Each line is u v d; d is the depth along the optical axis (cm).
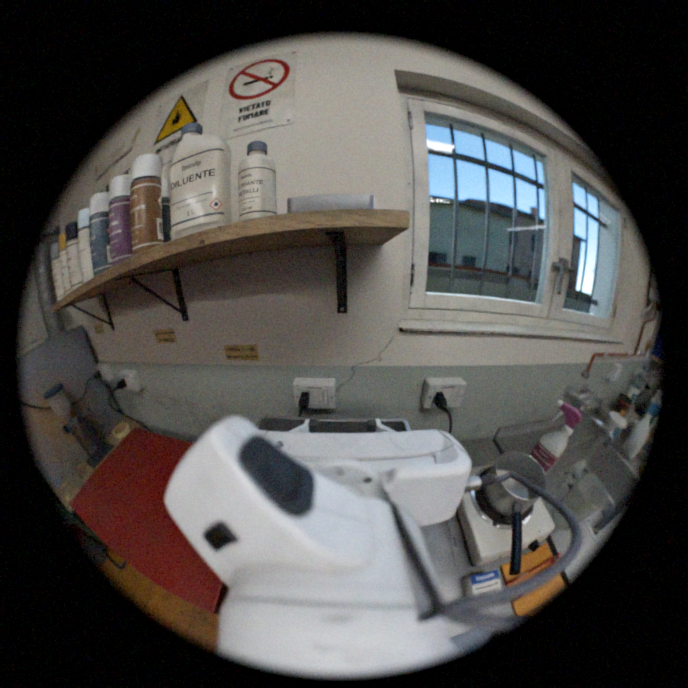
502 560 25.2
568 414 35.2
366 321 47.4
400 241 39.1
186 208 22.0
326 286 44.3
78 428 39.9
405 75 19.6
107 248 24.6
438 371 52.2
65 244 21.1
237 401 61.0
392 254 40.4
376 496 11.4
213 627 35.1
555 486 37.0
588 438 46.9
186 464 5.5
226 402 61.6
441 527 38.0
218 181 21.4
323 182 34.3
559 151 22.4
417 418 59.9
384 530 5.8
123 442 56.0
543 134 21.4
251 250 35.9
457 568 27.3
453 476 10.2
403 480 10.3
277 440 16.0
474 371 51.6
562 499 32.1
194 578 23.3
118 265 21.9
